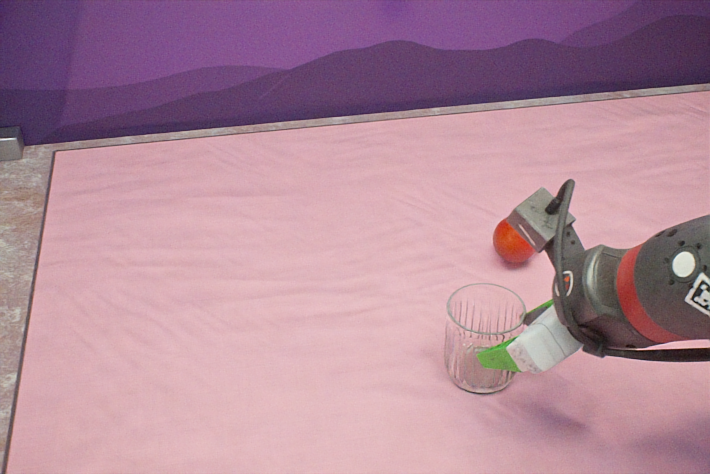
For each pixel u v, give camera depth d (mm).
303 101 1422
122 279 1134
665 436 931
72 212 1248
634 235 1197
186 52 1343
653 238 733
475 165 1333
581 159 1343
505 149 1367
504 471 898
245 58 1364
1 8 1260
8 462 911
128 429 944
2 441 933
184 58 1348
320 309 1088
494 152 1360
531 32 1418
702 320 687
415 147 1373
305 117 1438
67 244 1191
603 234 1200
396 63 1410
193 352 1032
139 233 1209
